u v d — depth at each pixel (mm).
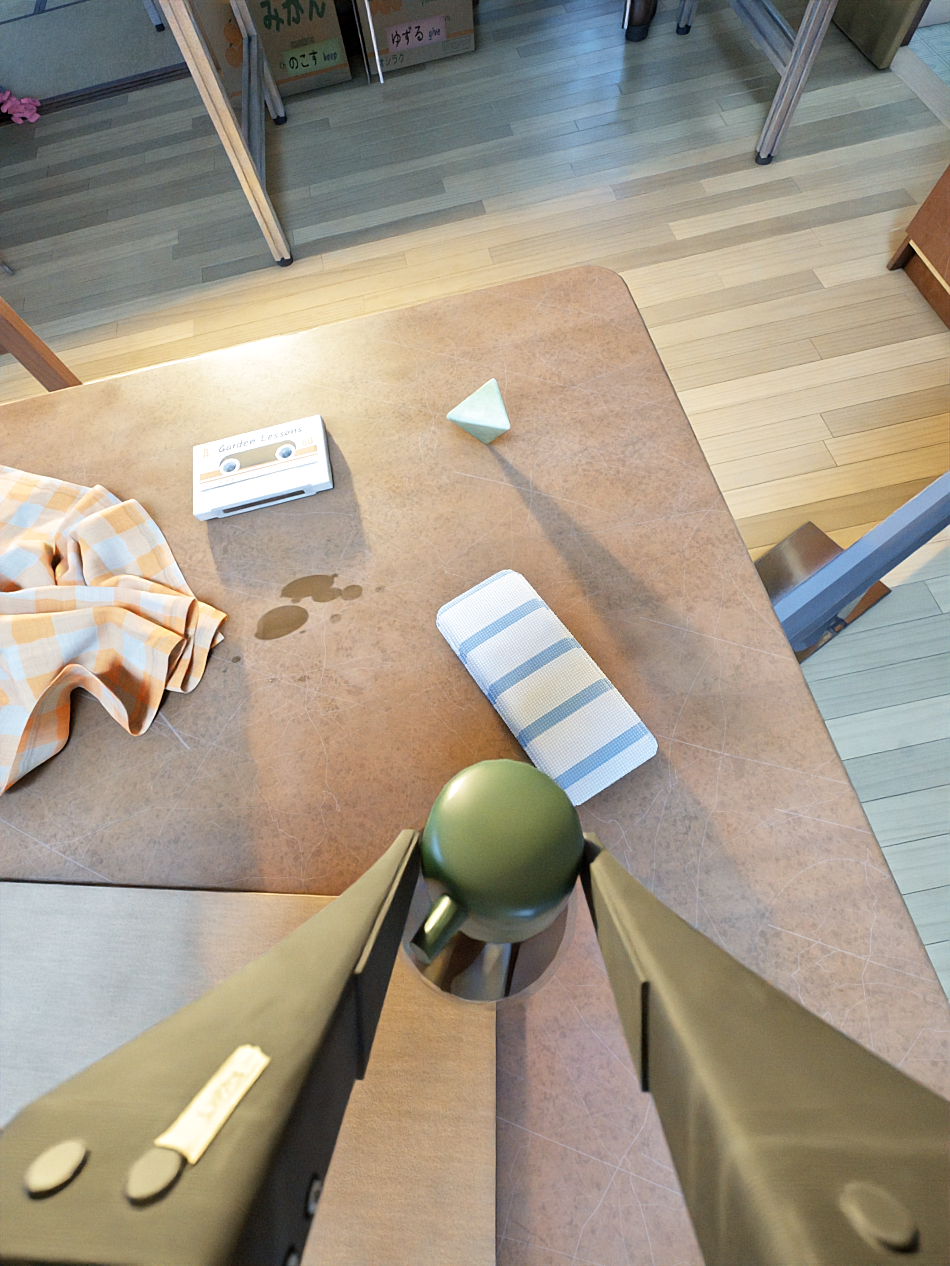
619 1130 221
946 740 890
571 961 244
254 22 1562
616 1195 213
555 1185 217
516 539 326
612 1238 209
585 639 299
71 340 1495
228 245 1572
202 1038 59
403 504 344
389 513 343
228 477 353
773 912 243
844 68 1568
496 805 110
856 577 383
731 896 247
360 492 351
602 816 265
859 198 1366
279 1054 56
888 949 233
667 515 321
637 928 82
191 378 406
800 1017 61
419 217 1524
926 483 1061
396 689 300
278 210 1607
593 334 379
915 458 1083
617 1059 229
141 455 383
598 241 1410
